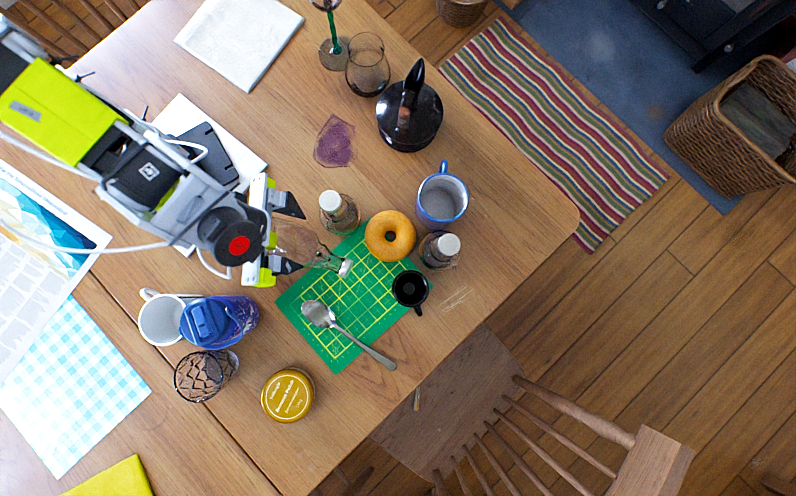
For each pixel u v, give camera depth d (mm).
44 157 341
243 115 732
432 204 704
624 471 584
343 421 666
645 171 1483
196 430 666
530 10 1558
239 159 712
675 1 1360
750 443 1373
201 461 660
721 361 1407
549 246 700
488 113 1516
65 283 695
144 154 372
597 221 1462
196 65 744
